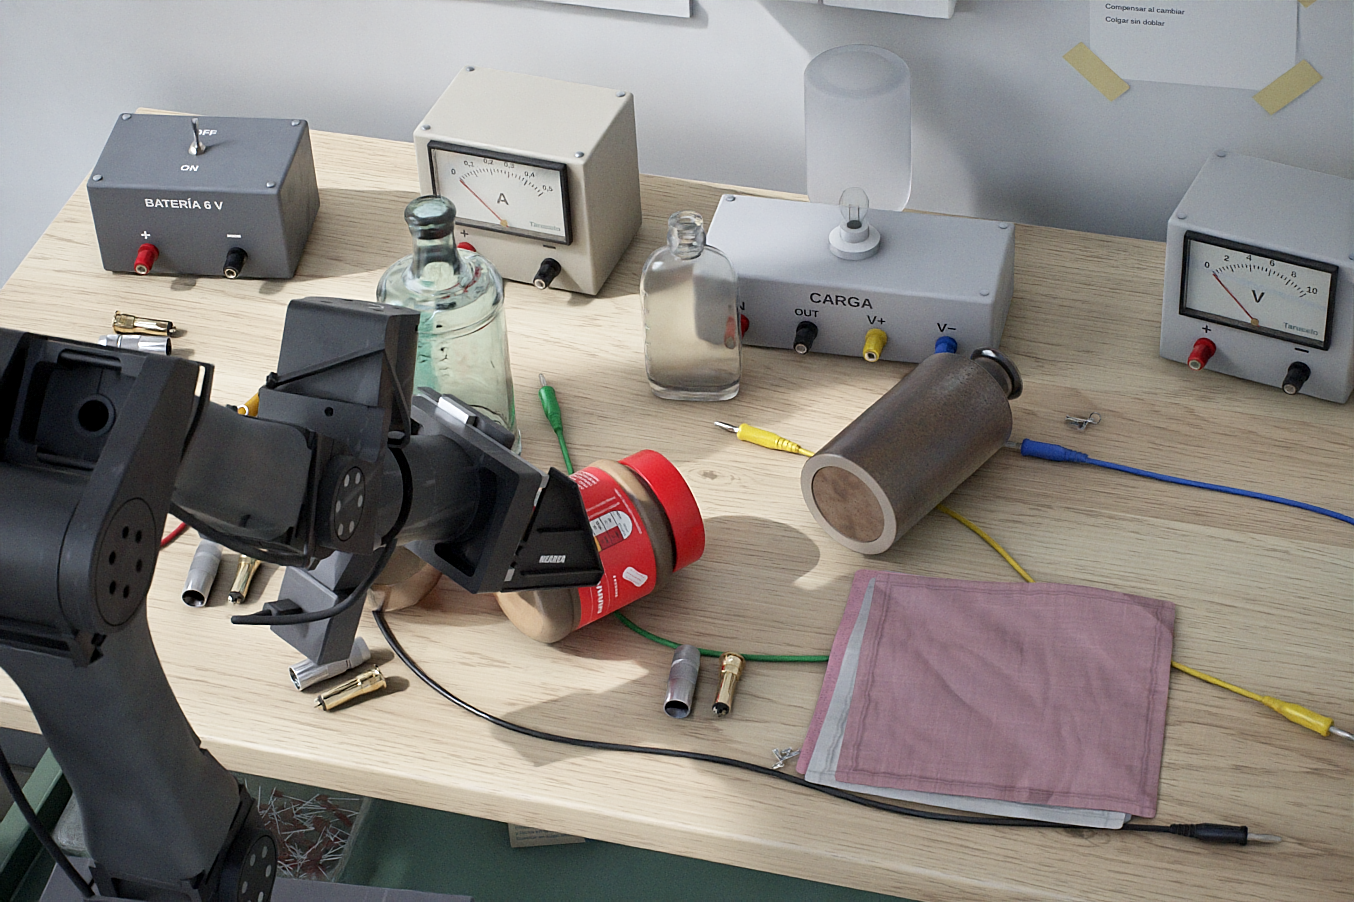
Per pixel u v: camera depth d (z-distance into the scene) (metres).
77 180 2.354
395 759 1.731
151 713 1.380
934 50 2.055
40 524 1.269
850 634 1.778
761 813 1.686
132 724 1.367
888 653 1.756
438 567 1.680
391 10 2.165
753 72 2.109
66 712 1.360
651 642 1.792
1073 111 2.053
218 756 1.759
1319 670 1.747
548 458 1.922
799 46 2.084
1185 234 1.886
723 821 1.683
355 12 2.175
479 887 2.124
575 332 2.018
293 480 1.482
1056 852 1.653
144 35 2.244
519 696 1.764
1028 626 1.779
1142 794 1.678
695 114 2.145
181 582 1.853
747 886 2.112
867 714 1.732
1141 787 1.682
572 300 2.044
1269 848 1.648
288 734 1.750
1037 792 1.681
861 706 1.737
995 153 2.093
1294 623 1.777
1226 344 1.929
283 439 1.472
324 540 1.522
